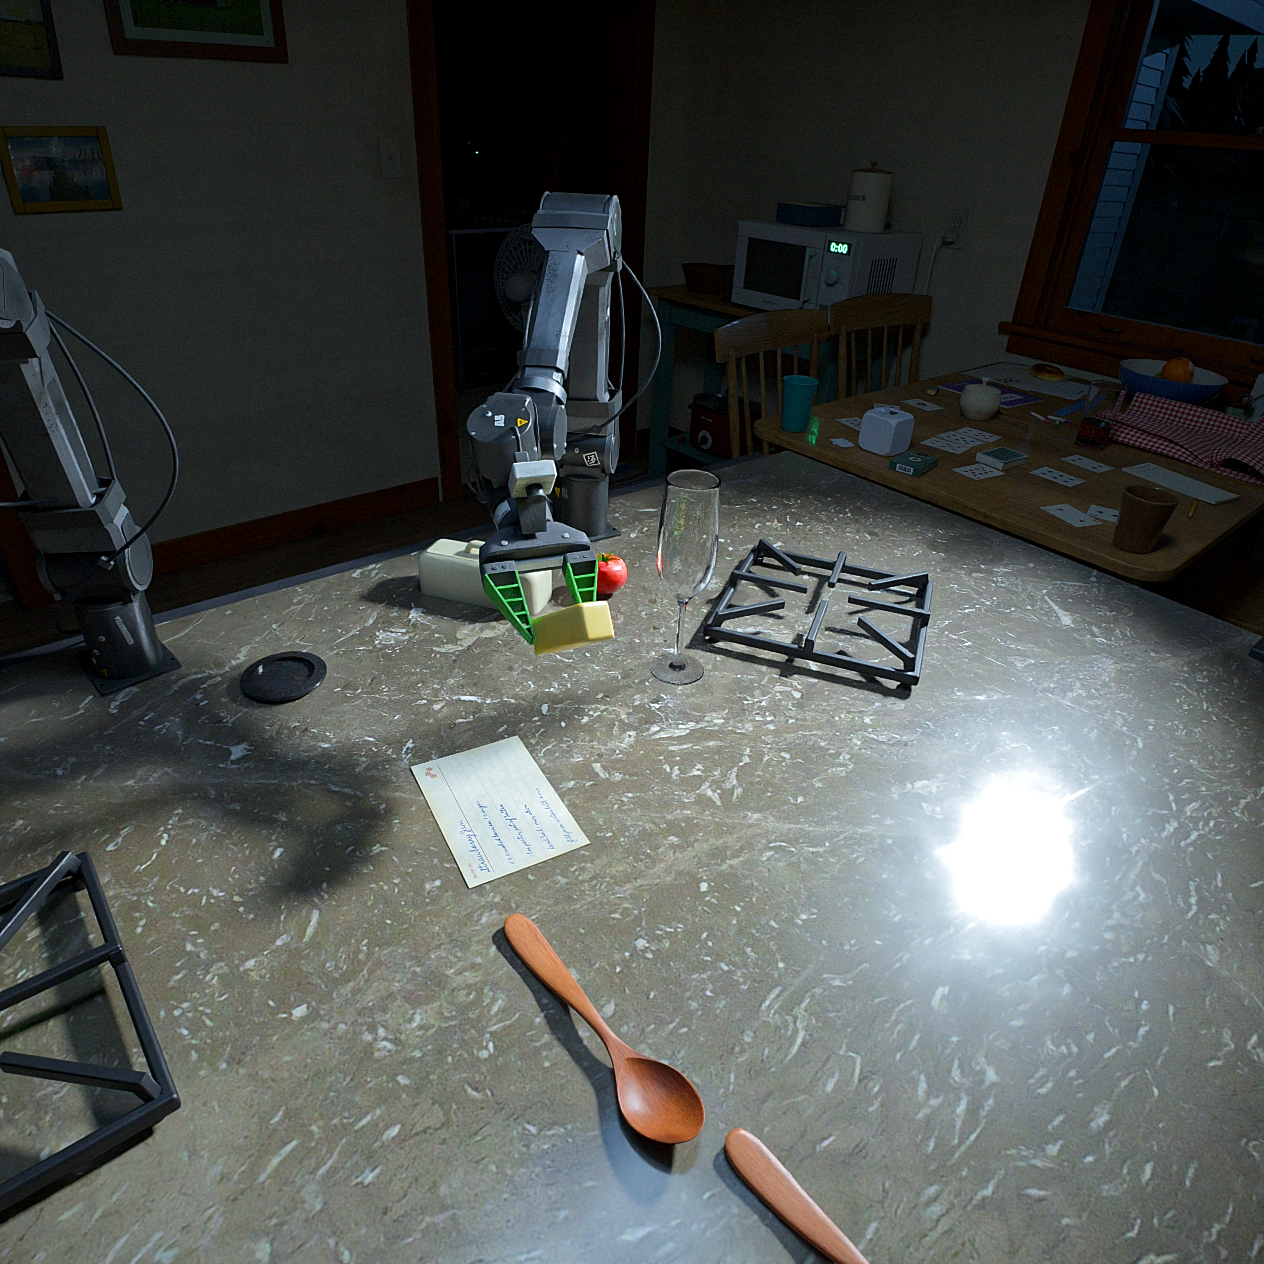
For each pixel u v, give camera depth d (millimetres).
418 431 3080
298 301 2600
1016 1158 459
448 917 589
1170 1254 416
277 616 932
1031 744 787
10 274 570
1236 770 764
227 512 2742
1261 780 752
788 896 618
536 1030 517
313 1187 432
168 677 822
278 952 557
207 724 762
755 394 3417
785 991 548
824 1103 484
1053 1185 446
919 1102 486
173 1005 518
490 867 630
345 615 940
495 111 6681
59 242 2132
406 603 968
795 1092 489
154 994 524
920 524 1232
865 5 2545
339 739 752
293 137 2387
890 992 550
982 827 688
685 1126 457
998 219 2452
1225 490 1615
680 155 3304
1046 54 2207
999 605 1025
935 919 604
